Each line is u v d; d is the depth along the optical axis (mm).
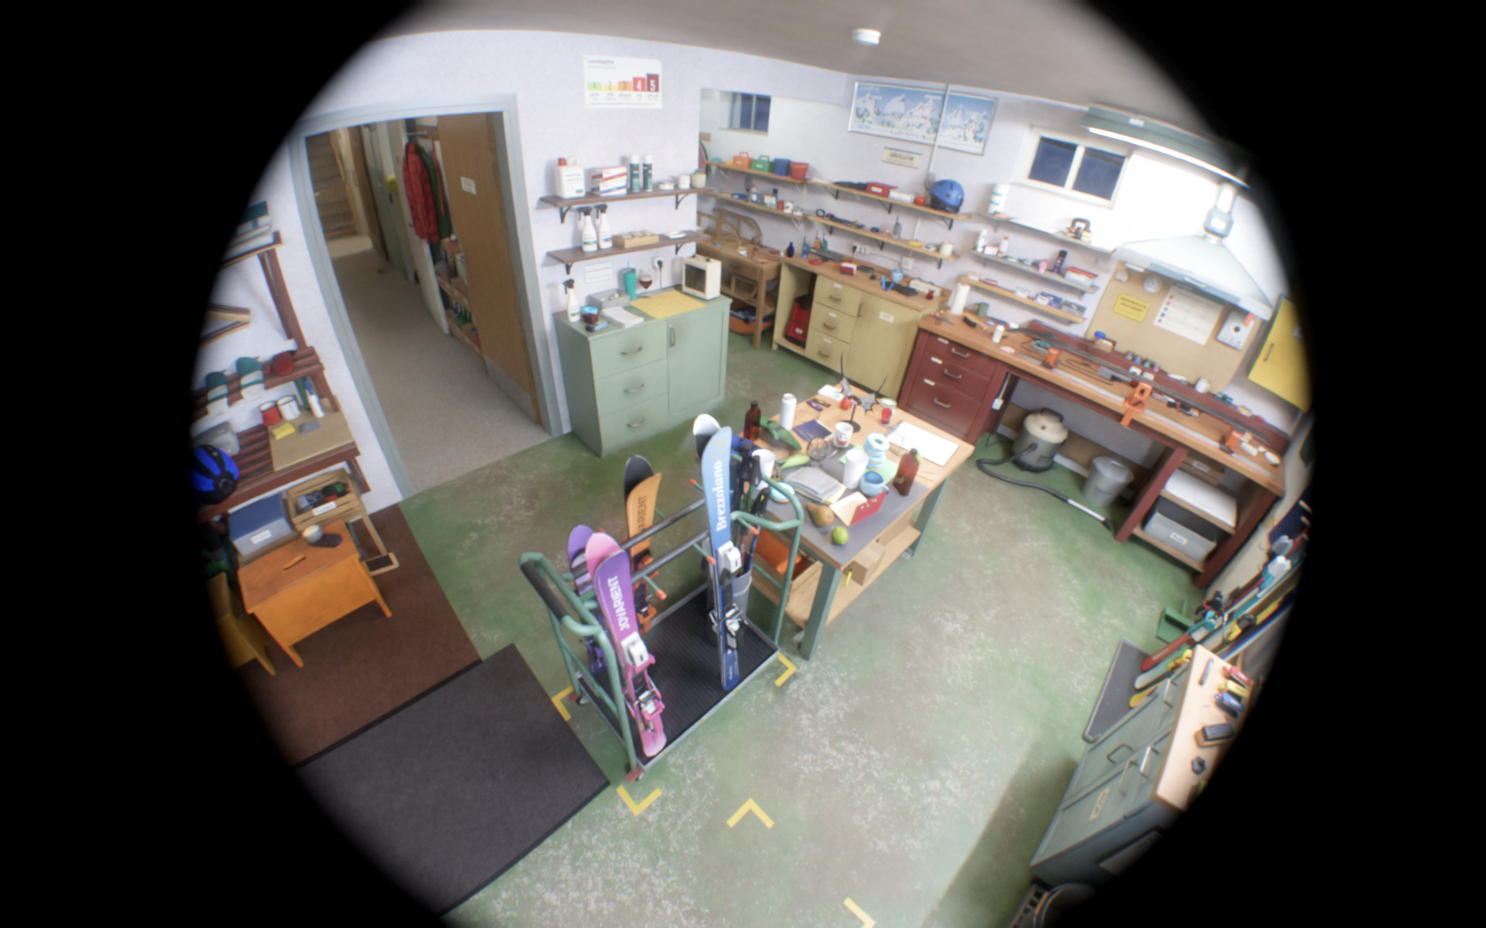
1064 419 3493
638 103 2617
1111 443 3306
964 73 2352
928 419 3695
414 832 1466
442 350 4251
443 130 2755
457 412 3506
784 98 4061
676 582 2487
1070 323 3211
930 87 3214
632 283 3074
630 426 3240
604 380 2906
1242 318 2400
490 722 1835
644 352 3021
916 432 2399
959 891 1487
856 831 1650
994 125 3040
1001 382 3204
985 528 2997
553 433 3337
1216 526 2717
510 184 2379
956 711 2047
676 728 1776
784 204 4363
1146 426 2638
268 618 1674
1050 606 2539
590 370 2833
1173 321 2734
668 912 1403
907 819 1689
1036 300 3226
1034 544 2915
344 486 2278
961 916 1417
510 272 2794
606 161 2672
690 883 1481
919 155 3481
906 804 1733
